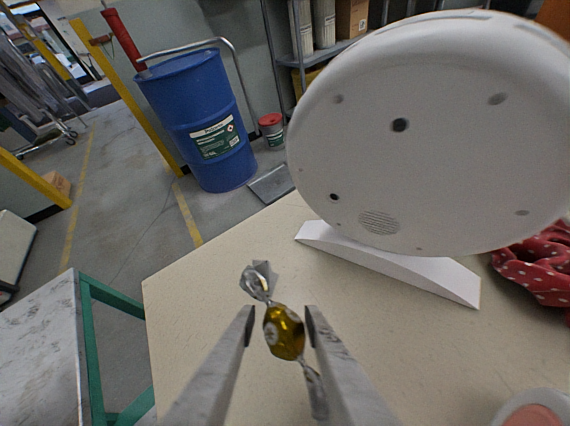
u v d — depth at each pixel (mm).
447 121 101
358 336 190
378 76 105
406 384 163
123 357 1066
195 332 223
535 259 183
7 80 3093
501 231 127
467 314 183
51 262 1675
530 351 160
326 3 1596
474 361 163
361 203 166
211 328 222
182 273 277
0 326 368
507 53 79
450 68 89
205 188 1833
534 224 115
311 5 1857
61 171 2906
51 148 3725
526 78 81
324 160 157
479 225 130
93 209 2068
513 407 128
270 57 1922
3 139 3560
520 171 101
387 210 157
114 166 2637
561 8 1795
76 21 1259
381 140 123
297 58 1765
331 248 239
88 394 279
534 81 80
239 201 1675
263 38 1810
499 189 110
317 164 164
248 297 236
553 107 82
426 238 159
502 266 191
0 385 299
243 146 1661
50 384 285
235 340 101
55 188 2131
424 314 190
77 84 4792
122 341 1122
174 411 61
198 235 1522
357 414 60
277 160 1944
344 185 162
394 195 144
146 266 1434
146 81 1190
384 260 203
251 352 200
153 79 1171
